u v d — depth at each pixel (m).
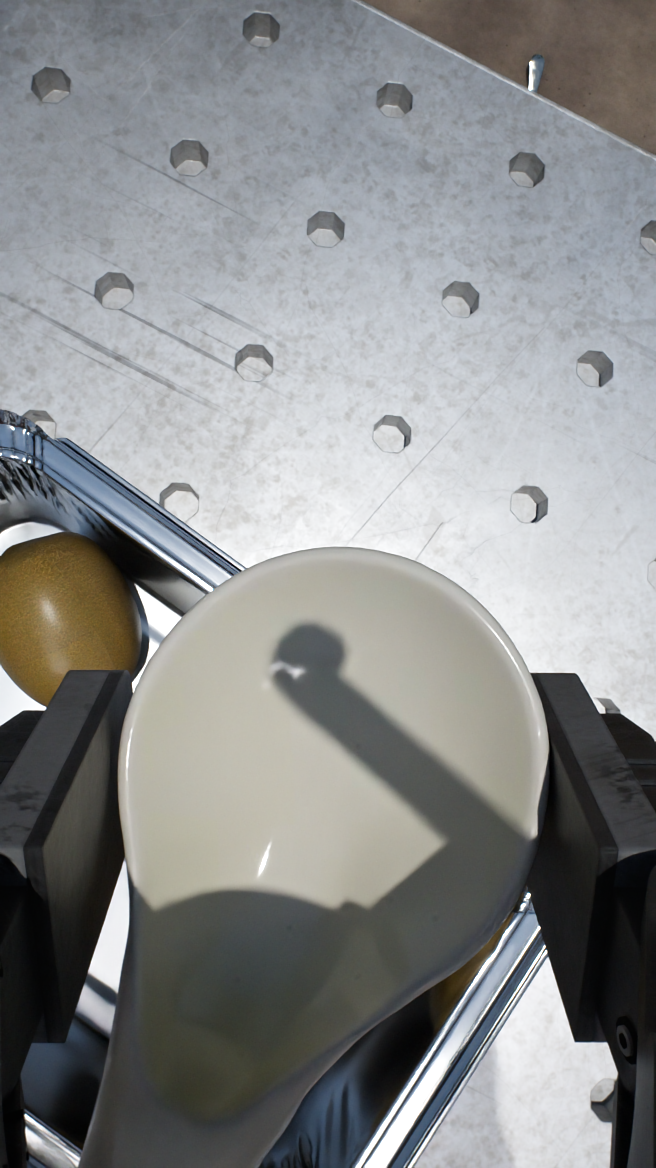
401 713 0.106
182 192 0.299
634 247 0.309
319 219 0.308
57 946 0.083
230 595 0.103
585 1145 0.276
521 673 0.096
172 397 0.291
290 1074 0.095
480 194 0.307
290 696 0.109
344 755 0.109
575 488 0.298
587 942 0.083
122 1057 0.096
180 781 0.107
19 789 0.086
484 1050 0.232
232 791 0.109
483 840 0.100
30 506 0.273
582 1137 0.276
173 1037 0.100
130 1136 0.094
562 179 0.310
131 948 0.099
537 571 0.294
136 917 0.100
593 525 0.297
